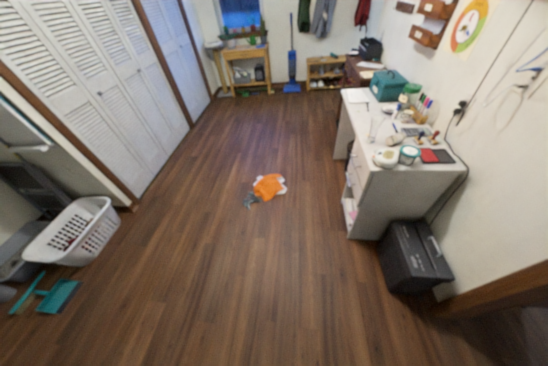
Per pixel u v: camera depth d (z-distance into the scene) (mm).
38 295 1434
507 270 726
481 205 832
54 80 1312
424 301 1160
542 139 626
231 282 1352
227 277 1378
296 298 1242
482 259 825
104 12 1647
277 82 3698
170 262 1502
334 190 1823
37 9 1237
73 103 1421
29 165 1448
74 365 1127
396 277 1105
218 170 2206
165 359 1102
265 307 1226
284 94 3470
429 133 1063
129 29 1882
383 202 1118
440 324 1080
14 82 1096
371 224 1300
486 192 810
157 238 1665
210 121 3056
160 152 2317
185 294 1330
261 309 1221
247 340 1122
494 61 732
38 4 1237
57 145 1333
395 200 1093
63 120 1362
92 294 1397
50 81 1291
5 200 1665
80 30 1473
